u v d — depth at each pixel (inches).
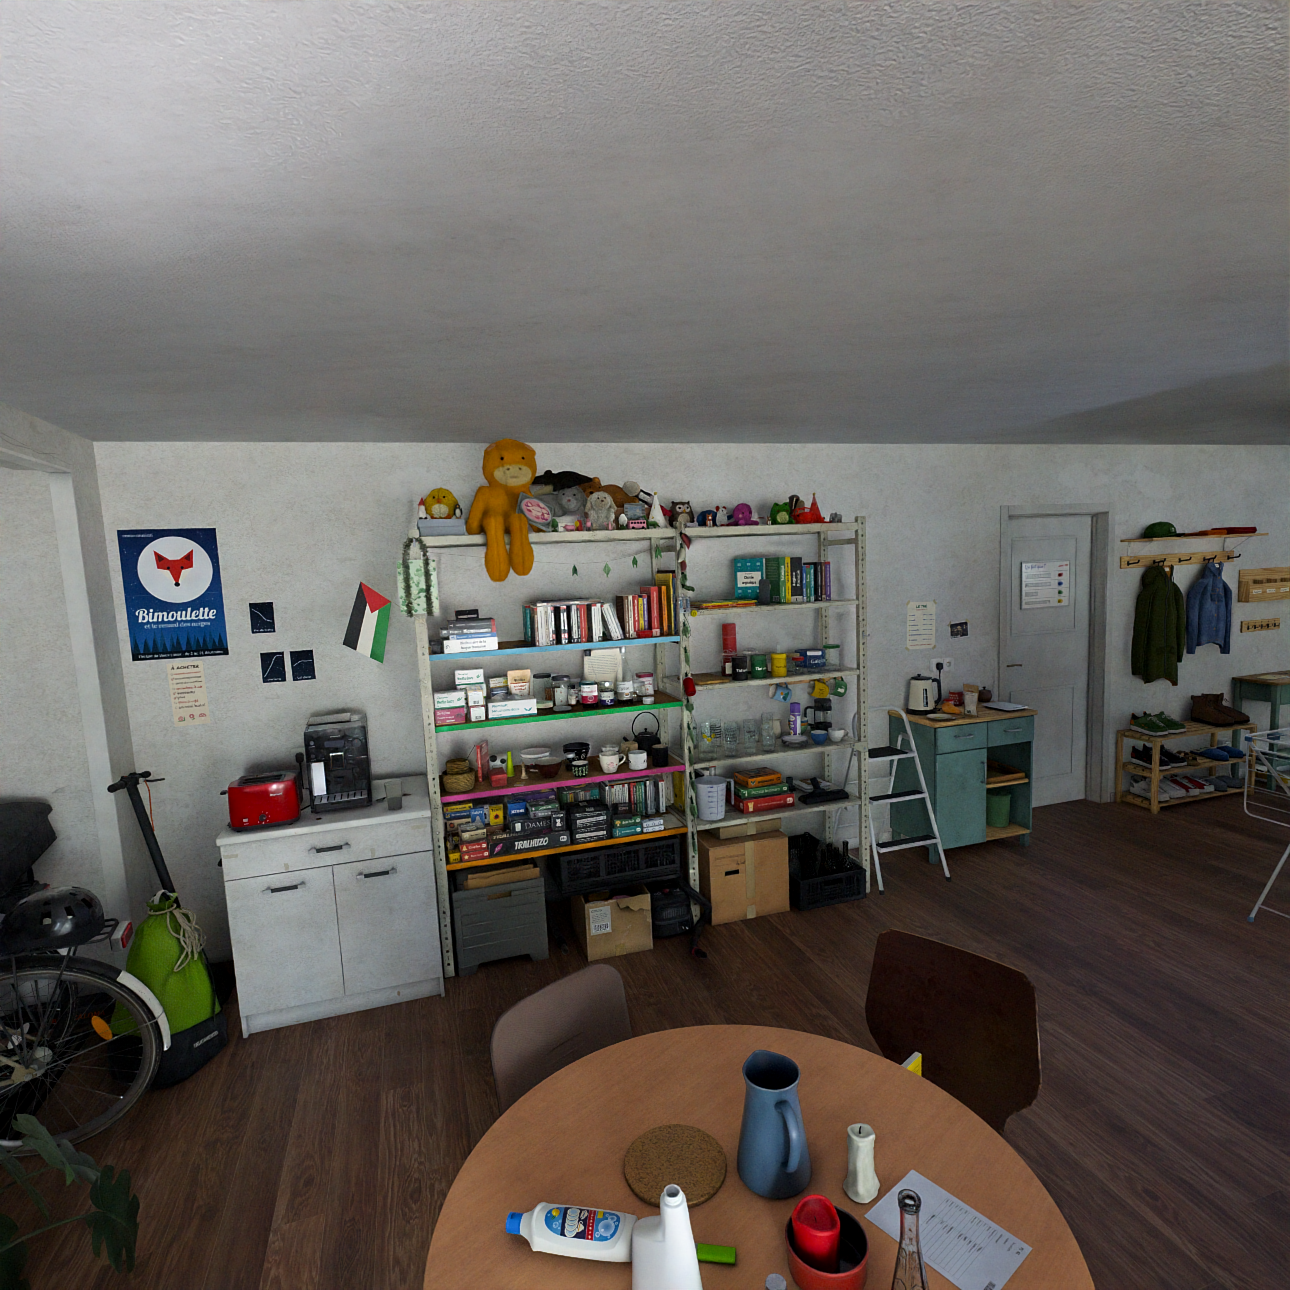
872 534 179.86
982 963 72.84
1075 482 196.77
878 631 183.03
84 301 67.38
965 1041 73.66
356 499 144.63
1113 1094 99.27
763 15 35.92
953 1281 45.01
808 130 45.79
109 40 35.53
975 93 42.87
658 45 37.66
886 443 177.91
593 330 82.51
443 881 133.66
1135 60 40.60
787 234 60.37
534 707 137.55
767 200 54.48
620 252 62.31
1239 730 221.58
